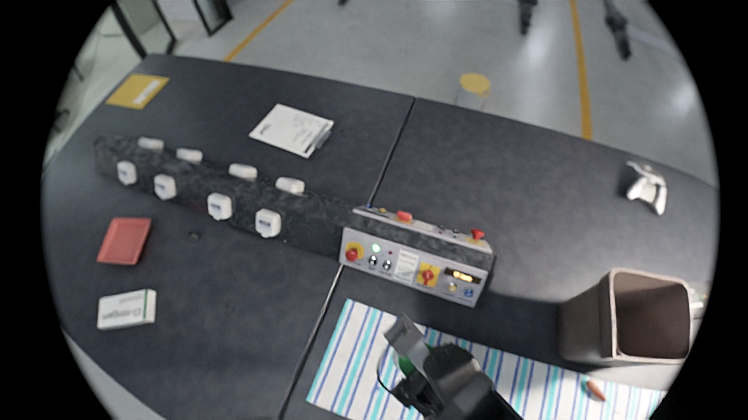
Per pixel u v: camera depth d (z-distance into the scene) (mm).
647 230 974
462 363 323
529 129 1219
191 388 770
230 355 817
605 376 755
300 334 846
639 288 673
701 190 1053
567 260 933
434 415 375
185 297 903
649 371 745
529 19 3355
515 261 938
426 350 393
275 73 1447
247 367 802
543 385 757
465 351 342
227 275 938
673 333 597
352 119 1268
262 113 1304
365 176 1118
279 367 802
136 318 834
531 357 796
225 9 3549
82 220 1055
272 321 865
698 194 1043
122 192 1116
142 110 1363
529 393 749
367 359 809
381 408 747
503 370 782
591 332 645
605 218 1004
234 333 848
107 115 1368
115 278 934
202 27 3654
